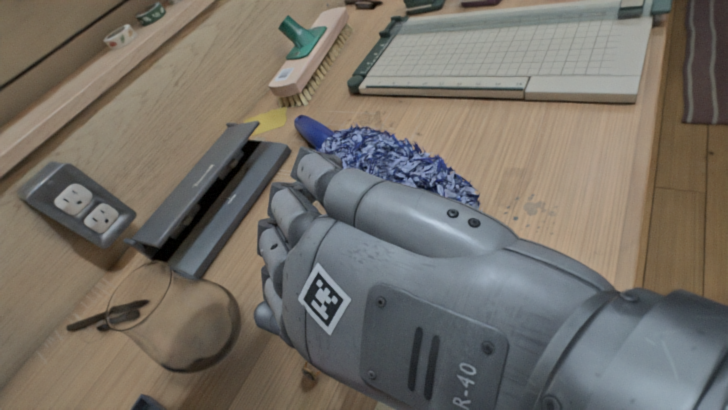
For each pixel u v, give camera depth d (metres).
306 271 0.123
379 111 0.543
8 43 0.475
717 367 0.061
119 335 0.438
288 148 0.544
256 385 0.339
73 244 0.485
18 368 0.458
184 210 0.435
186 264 0.446
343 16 0.714
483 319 0.091
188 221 0.479
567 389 0.071
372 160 0.354
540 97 0.436
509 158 0.404
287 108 0.641
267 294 0.171
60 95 0.476
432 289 0.099
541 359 0.079
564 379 0.072
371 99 0.570
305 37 0.648
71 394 0.406
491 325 0.090
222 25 0.609
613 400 0.063
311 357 0.130
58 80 0.523
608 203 0.333
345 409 0.300
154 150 0.551
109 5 0.559
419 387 0.102
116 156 0.510
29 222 0.444
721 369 0.062
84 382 0.411
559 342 0.079
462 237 0.102
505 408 0.091
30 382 0.439
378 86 0.551
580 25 0.482
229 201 0.496
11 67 0.481
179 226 0.480
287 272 0.130
